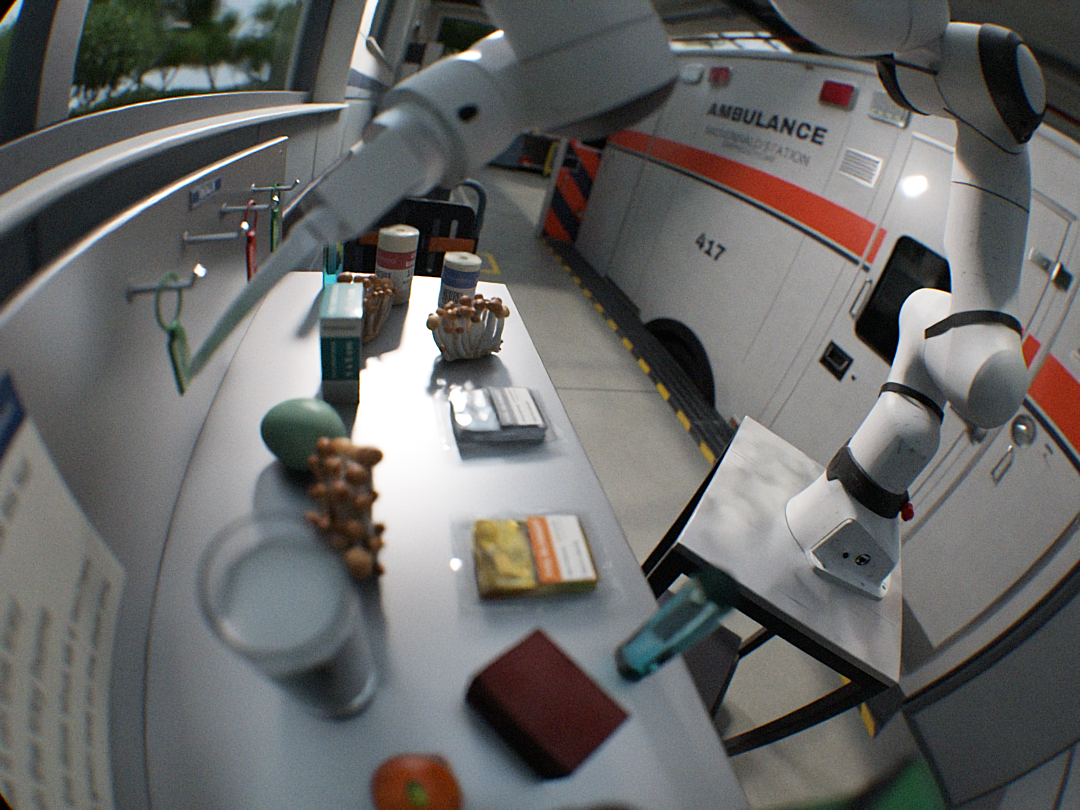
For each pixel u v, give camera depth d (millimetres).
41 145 86
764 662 1139
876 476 425
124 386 168
